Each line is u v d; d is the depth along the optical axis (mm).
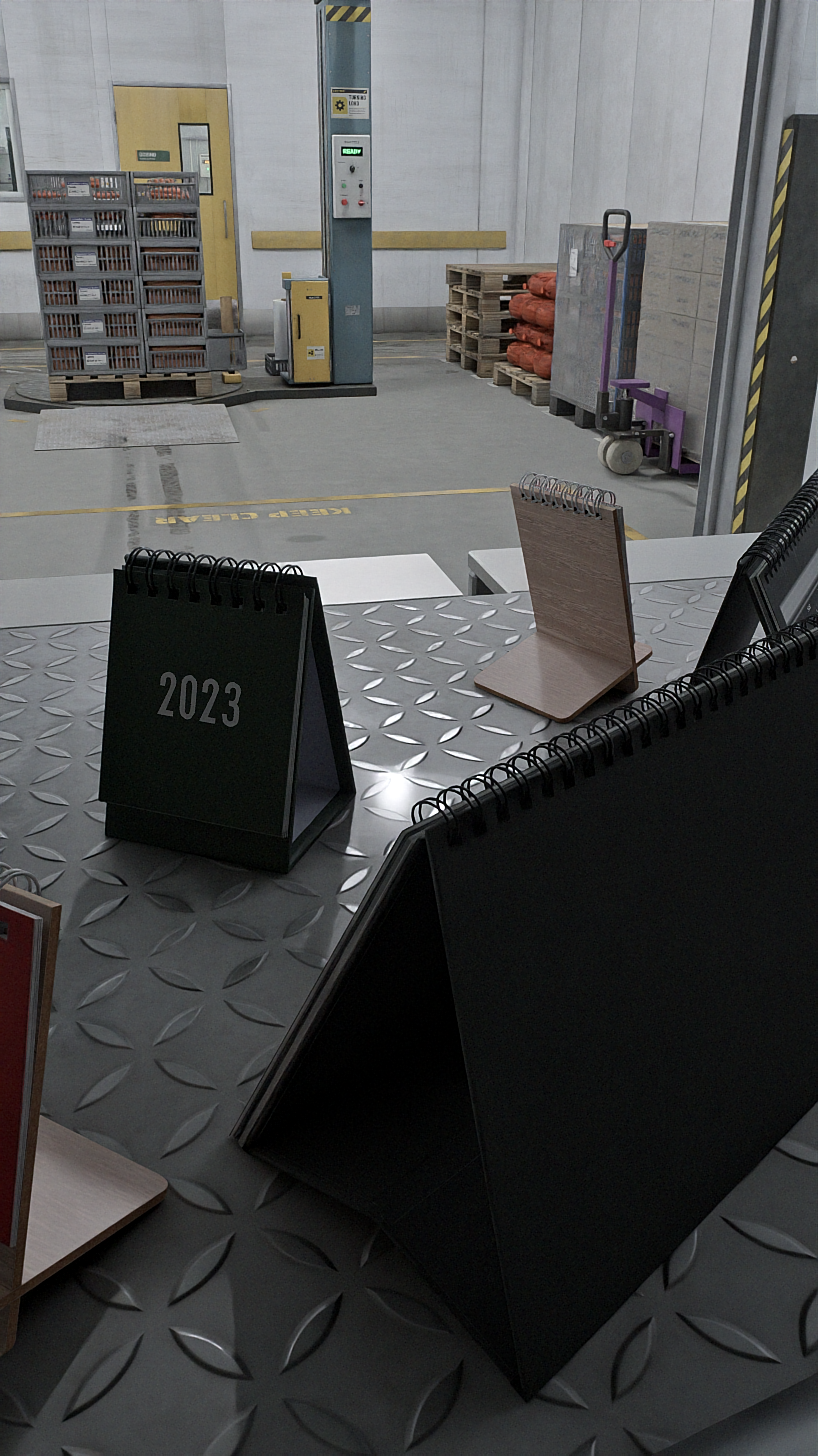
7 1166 296
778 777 365
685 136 7846
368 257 7614
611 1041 313
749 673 348
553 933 293
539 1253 298
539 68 10293
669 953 329
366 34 7072
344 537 4684
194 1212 356
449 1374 308
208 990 454
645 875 318
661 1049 330
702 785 335
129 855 546
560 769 290
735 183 3688
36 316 10613
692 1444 252
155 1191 356
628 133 8686
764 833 361
